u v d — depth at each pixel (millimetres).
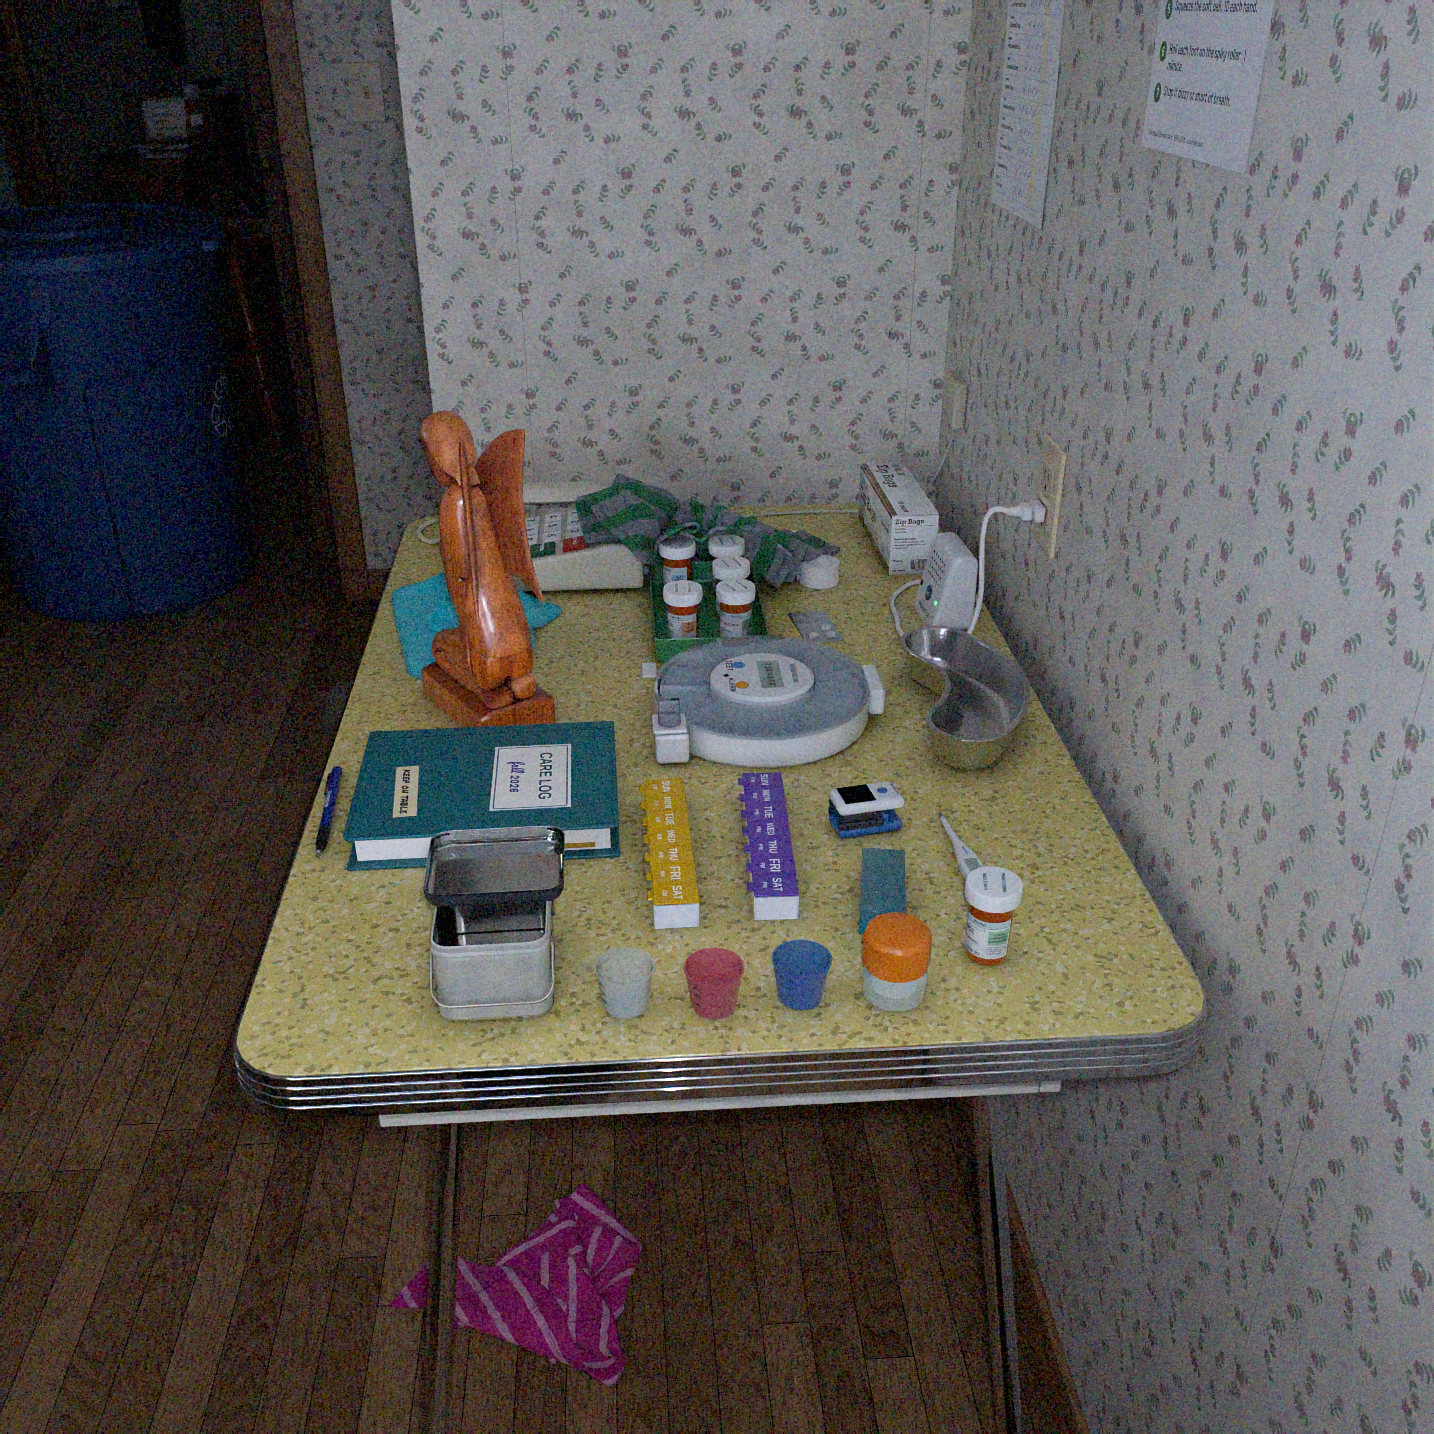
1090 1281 1444
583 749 1315
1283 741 971
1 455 3178
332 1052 1007
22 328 3007
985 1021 1033
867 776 1334
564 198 1805
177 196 5003
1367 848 865
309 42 2903
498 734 1340
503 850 1106
